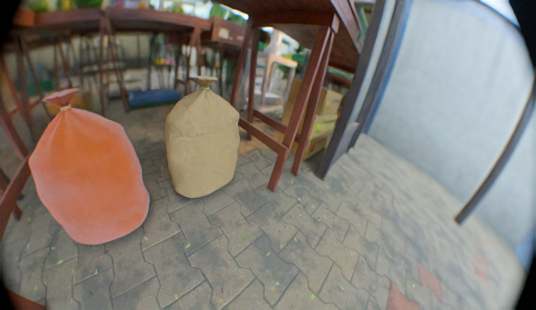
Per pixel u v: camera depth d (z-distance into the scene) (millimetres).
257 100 1624
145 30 1221
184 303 319
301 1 416
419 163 1946
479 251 572
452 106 1338
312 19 479
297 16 516
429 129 1713
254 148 1114
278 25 621
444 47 1181
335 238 616
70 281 201
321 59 563
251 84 947
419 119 1809
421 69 1572
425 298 371
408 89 1828
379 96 2235
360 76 649
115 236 349
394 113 2113
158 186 622
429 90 1569
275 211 682
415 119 1861
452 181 1519
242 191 738
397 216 821
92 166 244
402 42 1657
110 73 3107
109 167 285
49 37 460
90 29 765
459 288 365
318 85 622
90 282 237
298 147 843
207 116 485
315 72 530
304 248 554
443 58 1249
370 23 523
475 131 1108
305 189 861
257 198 725
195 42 1742
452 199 1358
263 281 428
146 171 668
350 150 1607
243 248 508
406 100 1902
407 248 606
